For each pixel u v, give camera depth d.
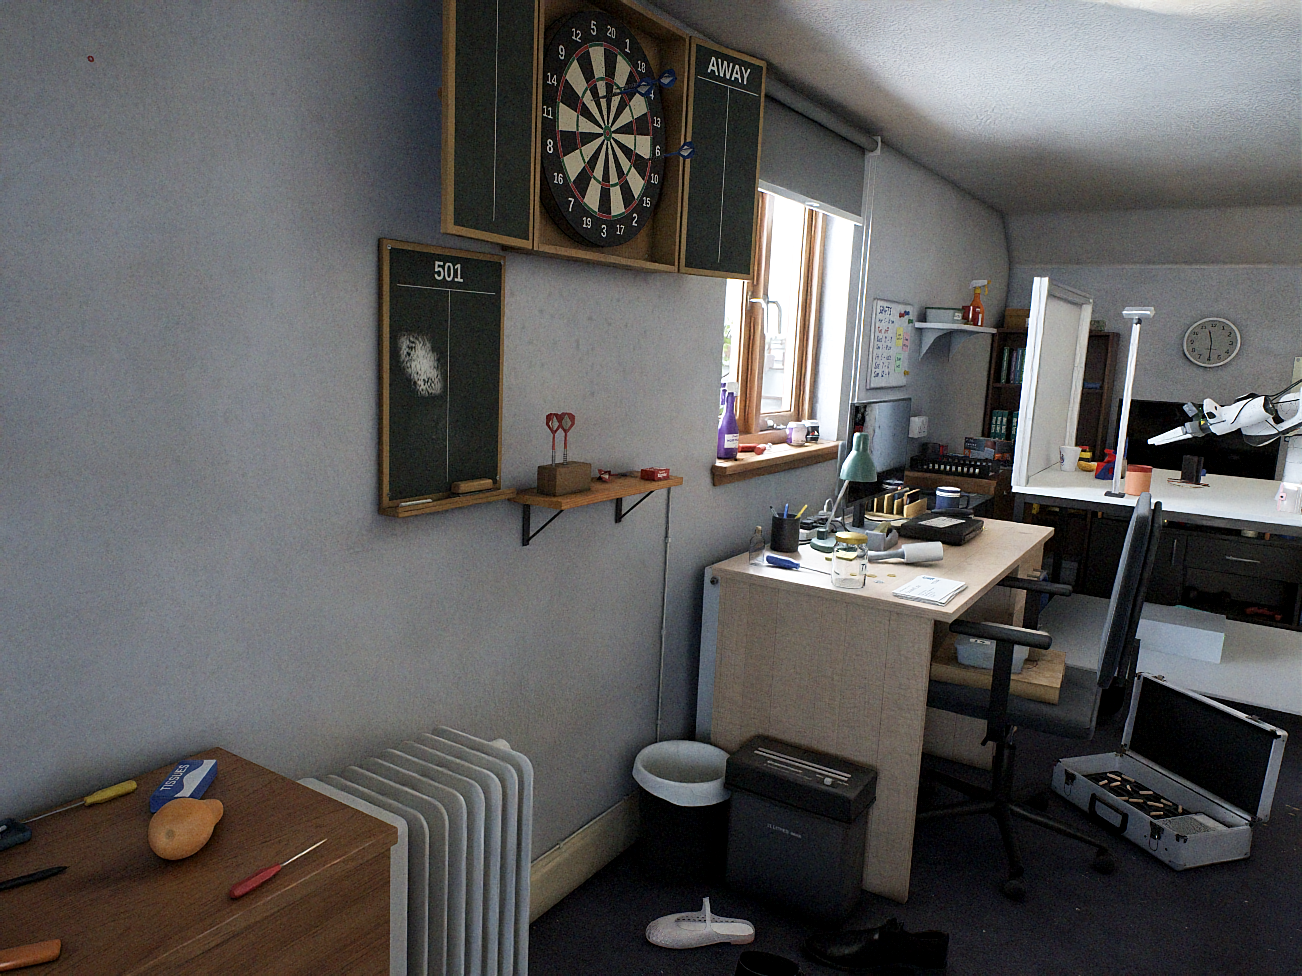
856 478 2.585
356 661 1.602
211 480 1.334
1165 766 2.826
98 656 1.231
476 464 1.775
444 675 1.791
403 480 1.624
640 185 2.050
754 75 2.243
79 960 0.913
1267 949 2.161
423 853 1.386
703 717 2.630
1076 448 3.900
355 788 1.455
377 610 1.628
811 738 2.342
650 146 2.064
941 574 2.458
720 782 2.255
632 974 1.965
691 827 2.258
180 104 1.231
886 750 2.238
